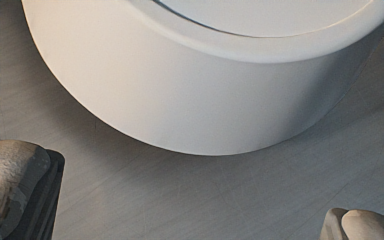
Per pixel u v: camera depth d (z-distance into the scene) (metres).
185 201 0.327
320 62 0.256
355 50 0.262
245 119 0.283
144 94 0.277
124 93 0.282
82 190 0.322
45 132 0.324
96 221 0.320
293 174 0.335
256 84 0.261
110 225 0.321
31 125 0.324
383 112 0.345
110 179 0.324
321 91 0.280
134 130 0.300
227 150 0.305
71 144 0.325
